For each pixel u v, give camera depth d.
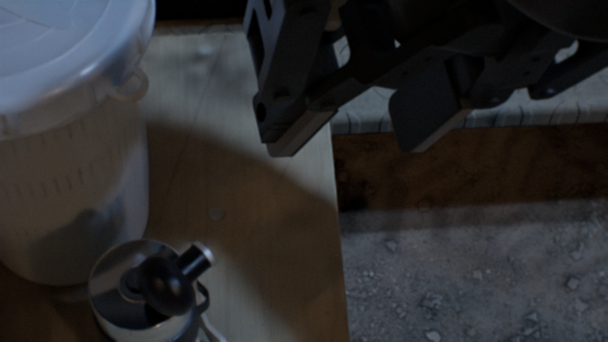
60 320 0.656
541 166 1.650
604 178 1.642
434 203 1.616
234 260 0.676
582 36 0.284
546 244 1.588
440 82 0.390
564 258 1.578
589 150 1.664
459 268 1.568
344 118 1.210
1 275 0.669
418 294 1.548
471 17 0.308
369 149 1.658
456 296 1.547
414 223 1.600
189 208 0.693
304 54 0.316
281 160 0.711
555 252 1.582
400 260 1.572
